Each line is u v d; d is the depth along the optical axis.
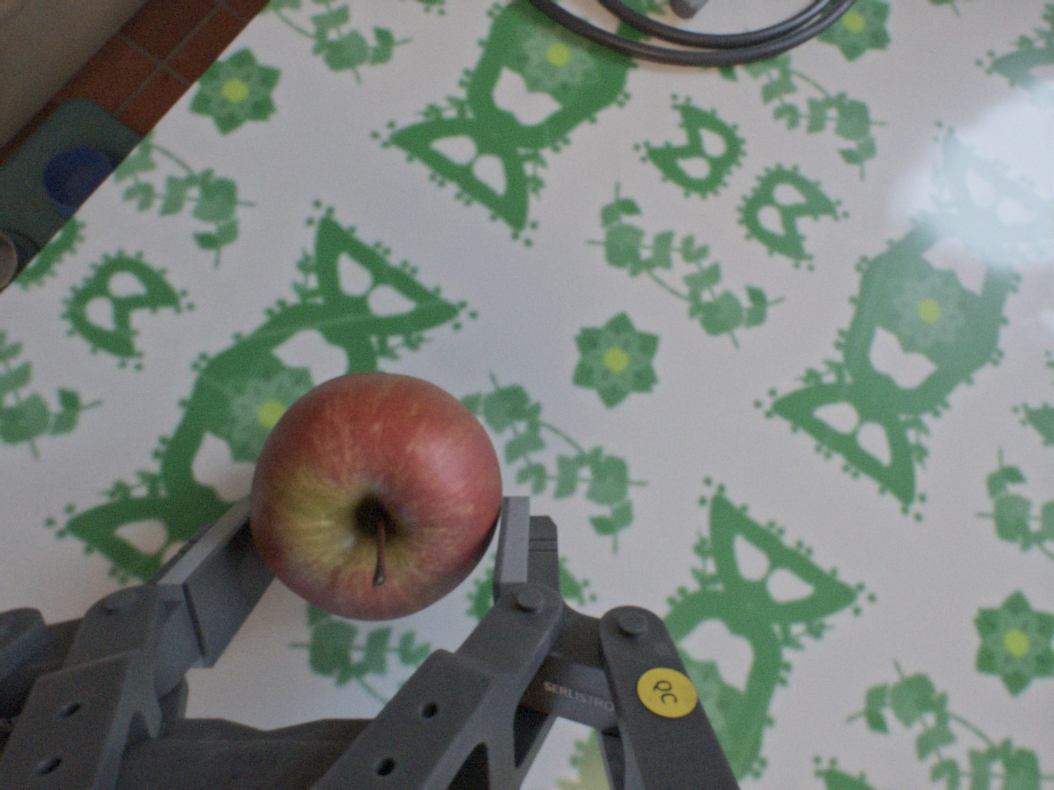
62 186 0.948
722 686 0.175
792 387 0.189
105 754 0.072
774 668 0.176
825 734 0.175
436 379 0.182
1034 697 0.180
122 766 0.076
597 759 0.170
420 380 0.138
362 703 0.168
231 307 0.181
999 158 0.205
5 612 0.104
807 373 0.190
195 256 0.183
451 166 0.192
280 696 0.167
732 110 0.201
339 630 0.170
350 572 0.120
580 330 0.187
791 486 0.184
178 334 0.179
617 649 0.093
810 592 0.180
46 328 0.177
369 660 0.170
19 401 0.174
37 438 0.172
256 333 0.181
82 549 0.169
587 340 0.187
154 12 1.018
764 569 0.180
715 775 0.073
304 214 0.187
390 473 0.118
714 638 0.177
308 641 0.169
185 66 1.008
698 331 0.190
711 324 0.190
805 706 0.175
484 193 0.192
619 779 0.092
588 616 0.108
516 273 0.189
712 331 0.190
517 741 0.099
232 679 0.167
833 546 0.183
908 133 0.204
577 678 0.098
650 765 0.074
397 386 0.130
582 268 0.190
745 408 0.187
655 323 0.189
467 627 0.173
